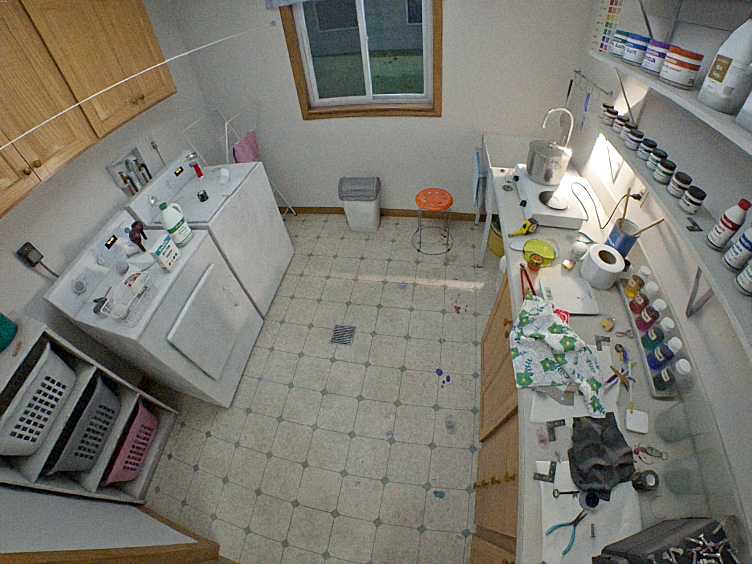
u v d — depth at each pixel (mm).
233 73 1954
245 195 1800
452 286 2257
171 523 1210
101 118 1105
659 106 866
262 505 1345
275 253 2266
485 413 1387
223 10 1575
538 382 832
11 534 453
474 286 2240
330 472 1470
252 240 1938
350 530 1260
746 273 457
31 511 611
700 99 534
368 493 1387
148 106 1369
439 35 1600
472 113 1987
